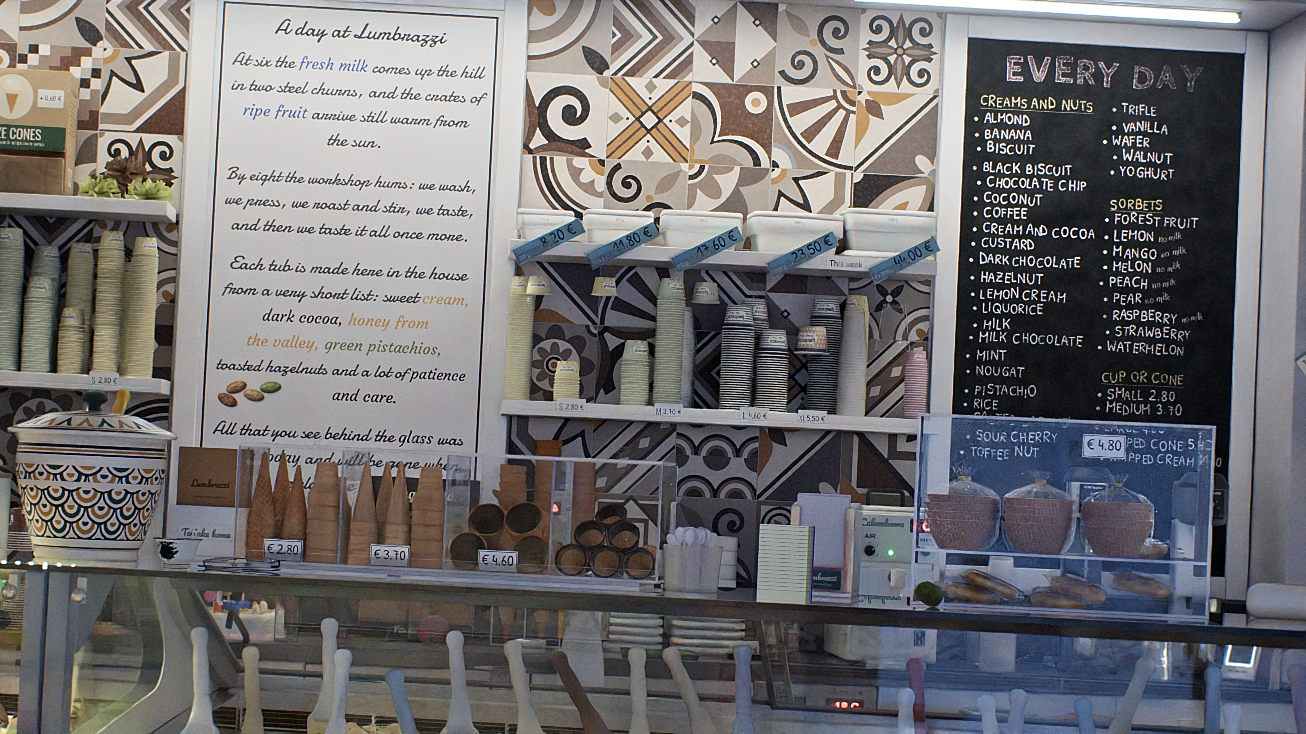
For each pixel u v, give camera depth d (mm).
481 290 7543
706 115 7614
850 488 7605
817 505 4628
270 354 7496
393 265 7528
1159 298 7675
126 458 4681
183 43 7520
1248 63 7700
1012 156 7660
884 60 7654
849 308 7520
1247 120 7694
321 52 7535
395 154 7540
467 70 7562
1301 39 7421
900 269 7390
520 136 7550
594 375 7566
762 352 7391
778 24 7637
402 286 7528
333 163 7527
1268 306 7600
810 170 7629
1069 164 7670
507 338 7463
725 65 7622
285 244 7510
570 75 7591
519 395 7438
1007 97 7665
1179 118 7697
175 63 7516
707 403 7586
